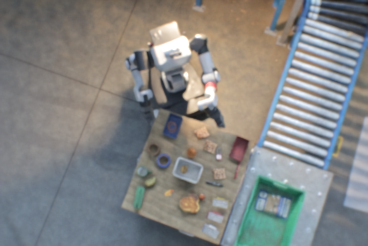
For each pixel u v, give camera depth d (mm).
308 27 4318
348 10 4352
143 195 3917
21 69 5012
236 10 5033
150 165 3961
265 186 4059
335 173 4675
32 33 5082
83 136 4850
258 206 3997
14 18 5123
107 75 4960
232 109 4837
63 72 4986
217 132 3989
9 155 4846
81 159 4807
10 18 5125
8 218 4727
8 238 4691
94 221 4687
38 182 4782
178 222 3865
